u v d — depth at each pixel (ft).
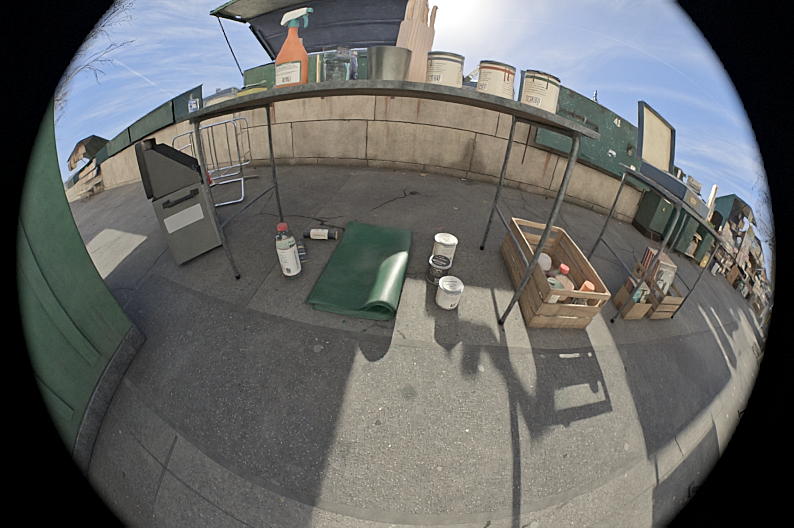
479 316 2.940
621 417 1.497
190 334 2.191
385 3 4.408
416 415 1.899
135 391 1.265
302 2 3.993
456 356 2.453
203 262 3.330
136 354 1.643
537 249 2.121
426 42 1.717
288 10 4.303
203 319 2.425
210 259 3.415
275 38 5.600
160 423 1.164
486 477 1.358
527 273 2.301
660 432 1.028
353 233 4.068
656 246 5.819
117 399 1.018
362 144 7.545
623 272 4.012
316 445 1.565
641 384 1.762
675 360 1.841
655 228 6.013
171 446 1.035
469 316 2.936
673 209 5.361
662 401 1.386
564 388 2.018
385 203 5.500
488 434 1.713
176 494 0.637
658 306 2.528
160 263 3.142
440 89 1.348
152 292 2.551
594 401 1.792
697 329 2.208
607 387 1.897
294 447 1.507
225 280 3.062
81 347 0.683
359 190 6.088
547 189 7.502
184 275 3.005
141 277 2.745
